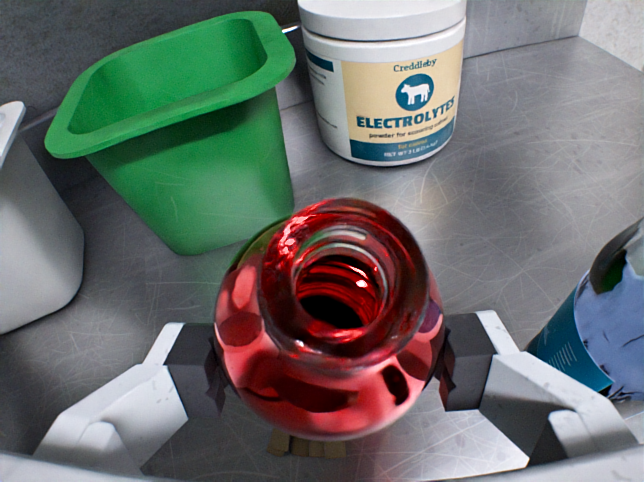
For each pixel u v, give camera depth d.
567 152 0.342
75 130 0.223
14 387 0.257
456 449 0.198
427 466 0.195
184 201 0.265
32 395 0.251
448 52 0.279
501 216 0.303
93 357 0.269
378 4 0.265
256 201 0.289
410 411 0.217
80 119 0.233
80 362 0.267
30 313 0.286
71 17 0.310
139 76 0.300
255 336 0.058
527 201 0.309
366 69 0.280
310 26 0.285
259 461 0.209
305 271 0.056
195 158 0.239
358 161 0.363
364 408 0.059
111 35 0.339
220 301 0.070
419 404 0.219
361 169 0.364
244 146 0.244
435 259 0.286
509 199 0.314
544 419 0.061
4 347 0.283
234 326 0.063
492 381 0.072
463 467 0.191
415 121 0.316
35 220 0.263
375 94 0.296
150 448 0.072
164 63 0.300
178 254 0.327
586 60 0.458
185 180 0.251
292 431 0.064
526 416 0.065
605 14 0.520
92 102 0.258
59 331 0.289
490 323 0.080
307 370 0.052
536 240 0.282
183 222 0.282
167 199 0.259
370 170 0.361
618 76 0.425
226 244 0.319
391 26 0.250
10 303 0.267
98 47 0.342
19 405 0.246
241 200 0.283
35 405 0.245
